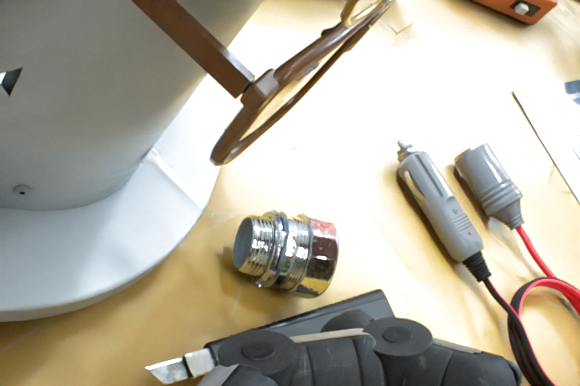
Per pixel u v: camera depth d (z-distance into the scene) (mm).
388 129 501
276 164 438
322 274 375
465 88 565
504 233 510
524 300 490
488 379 229
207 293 377
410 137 508
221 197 408
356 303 403
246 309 384
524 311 485
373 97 508
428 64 556
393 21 559
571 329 500
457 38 591
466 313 459
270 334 245
